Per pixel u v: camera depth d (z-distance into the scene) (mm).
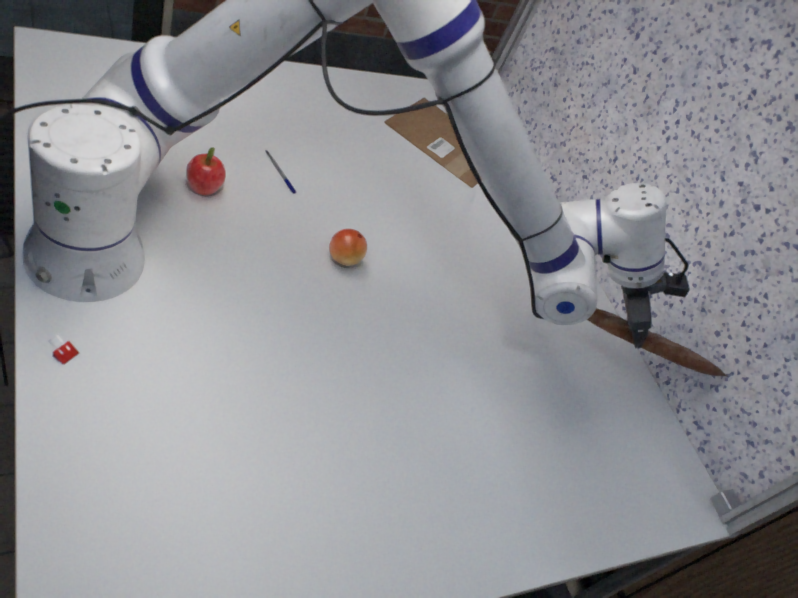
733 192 1380
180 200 1416
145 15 2389
